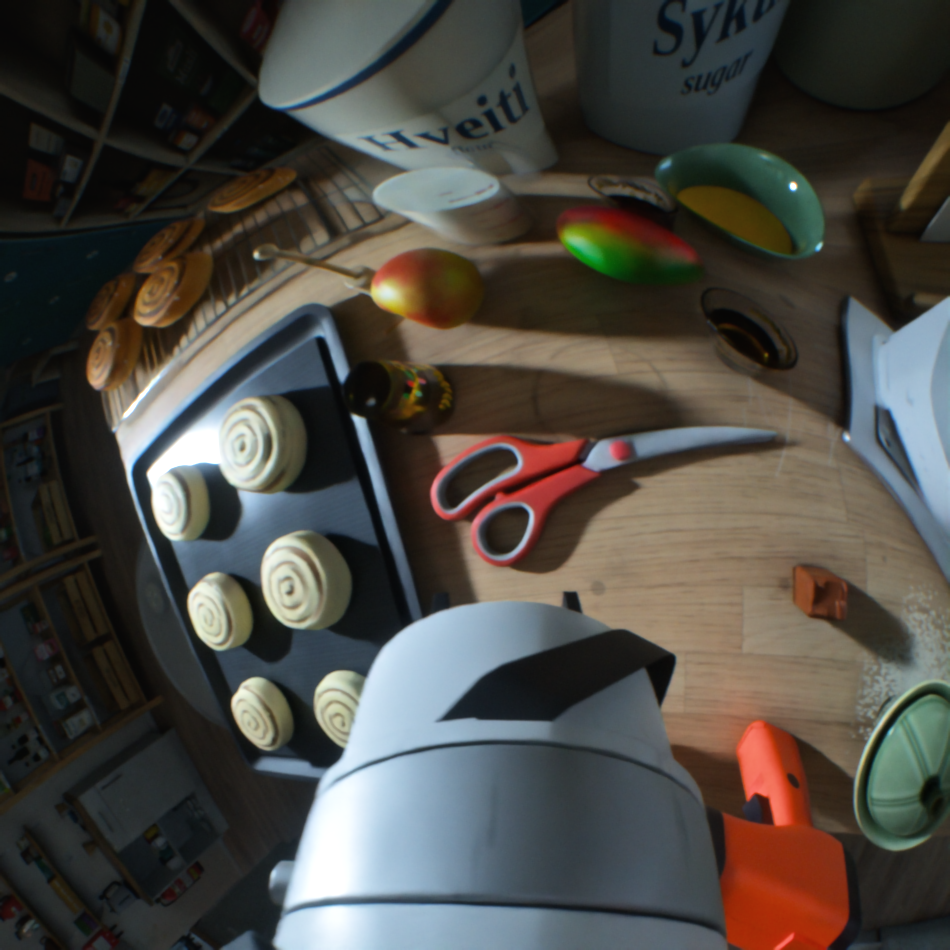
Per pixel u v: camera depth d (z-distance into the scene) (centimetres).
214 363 24.4
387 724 8.0
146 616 81.8
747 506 15.6
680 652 22.4
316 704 37.2
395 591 30.3
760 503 15.1
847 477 10.2
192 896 322.1
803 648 17.6
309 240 13.8
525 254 11.4
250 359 22.2
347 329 19.3
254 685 41.1
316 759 47.0
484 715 5.6
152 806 258.4
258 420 22.8
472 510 23.4
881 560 11.3
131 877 242.9
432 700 7.7
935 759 9.1
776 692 19.9
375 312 17.9
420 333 18.0
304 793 229.0
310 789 223.5
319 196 8.6
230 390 25.4
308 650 37.6
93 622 222.1
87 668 238.3
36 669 211.0
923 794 10.1
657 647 8.0
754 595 18.0
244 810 285.5
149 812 256.6
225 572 37.3
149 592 75.5
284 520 30.7
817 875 11.6
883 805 13.1
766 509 15.0
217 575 35.9
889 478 6.8
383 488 24.2
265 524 31.8
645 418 15.9
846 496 11.0
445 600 12.0
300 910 5.3
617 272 8.0
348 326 19.2
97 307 16.6
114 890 264.2
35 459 160.9
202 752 271.3
